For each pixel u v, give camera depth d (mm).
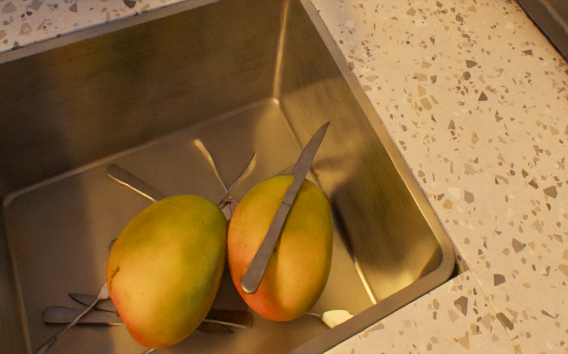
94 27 548
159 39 586
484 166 512
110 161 685
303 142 719
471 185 499
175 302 490
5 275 561
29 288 591
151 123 681
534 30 623
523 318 438
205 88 684
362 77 552
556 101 568
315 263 534
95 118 625
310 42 609
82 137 637
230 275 627
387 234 558
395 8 613
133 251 503
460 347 419
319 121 647
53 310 576
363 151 558
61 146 631
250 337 593
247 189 688
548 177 515
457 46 593
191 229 523
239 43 655
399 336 417
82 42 538
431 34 598
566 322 441
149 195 660
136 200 661
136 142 694
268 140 732
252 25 643
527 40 612
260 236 524
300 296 526
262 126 742
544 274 461
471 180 502
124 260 502
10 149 594
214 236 540
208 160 704
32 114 573
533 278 458
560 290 455
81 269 609
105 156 683
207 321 592
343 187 633
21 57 516
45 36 529
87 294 595
